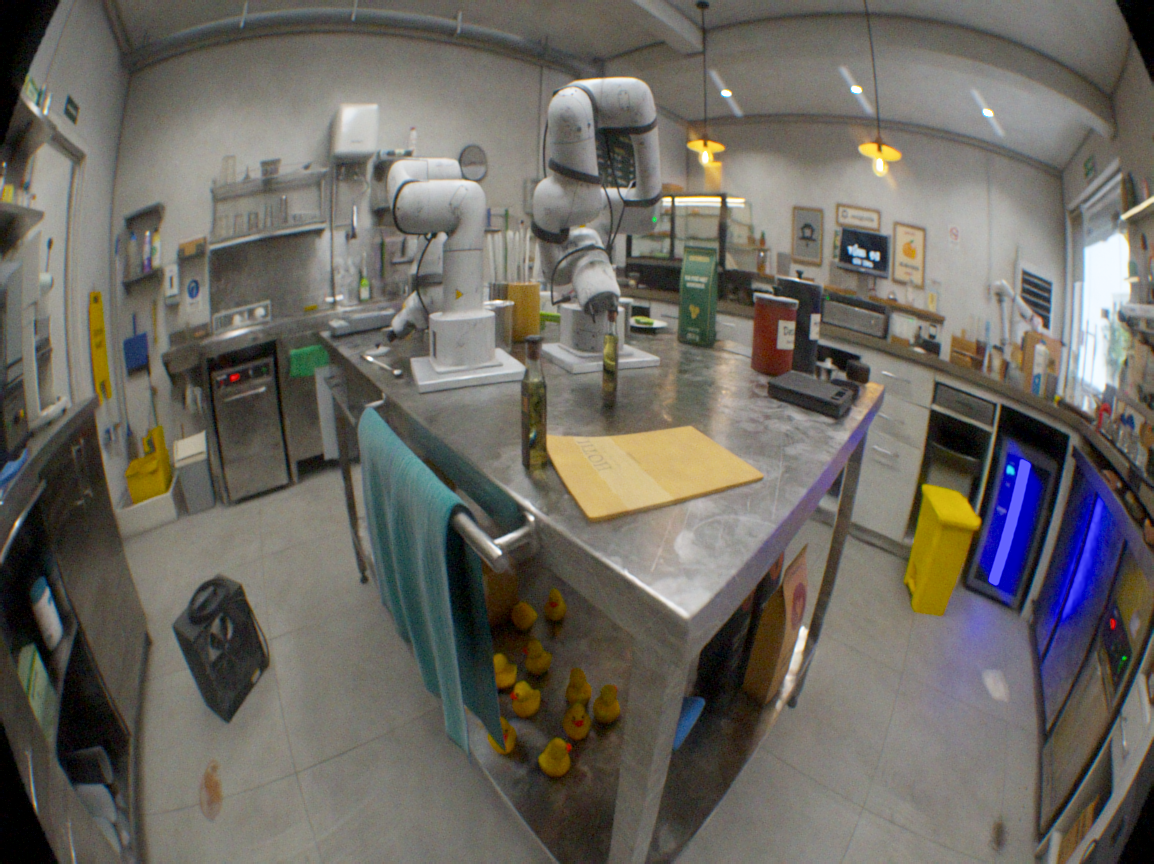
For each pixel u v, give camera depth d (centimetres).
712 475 43.8
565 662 108.7
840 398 65.3
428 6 231.7
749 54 259.6
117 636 61.4
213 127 169.8
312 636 132.4
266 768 79.7
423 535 43.4
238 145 191.0
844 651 135.4
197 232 184.5
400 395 67.0
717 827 86.0
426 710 116.4
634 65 333.5
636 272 321.9
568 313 89.2
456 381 70.5
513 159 364.8
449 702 49.7
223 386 183.8
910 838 63.9
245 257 219.8
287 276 248.9
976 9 94.2
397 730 107.5
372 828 77.7
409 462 47.3
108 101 66.5
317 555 176.5
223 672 88.5
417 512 44.1
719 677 99.0
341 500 224.3
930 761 82.4
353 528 155.2
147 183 137.8
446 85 298.8
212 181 169.1
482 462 45.9
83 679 34.7
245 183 197.4
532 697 93.1
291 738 92.5
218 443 200.3
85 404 57.7
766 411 65.4
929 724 94.6
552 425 56.5
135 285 150.5
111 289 131.9
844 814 79.6
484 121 333.8
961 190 276.6
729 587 30.0
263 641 122.2
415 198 64.3
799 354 94.4
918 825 66.0
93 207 85.2
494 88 330.5
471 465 45.9
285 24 180.7
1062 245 181.5
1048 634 81.6
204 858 43.5
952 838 55.8
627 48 327.1
